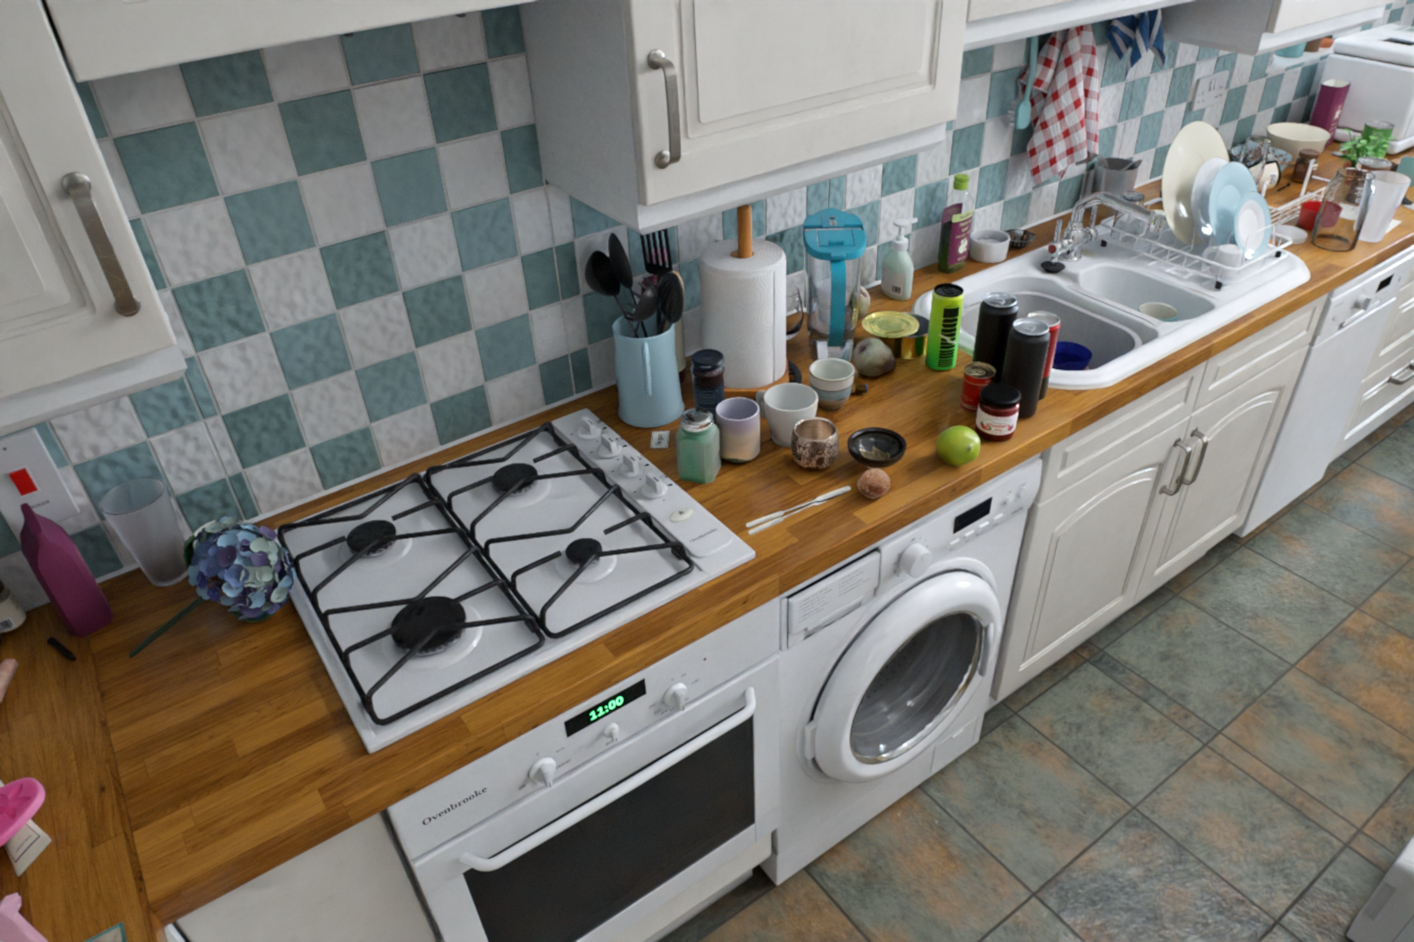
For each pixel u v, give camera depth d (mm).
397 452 1589
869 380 1760
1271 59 2688
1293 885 1861
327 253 1365
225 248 1280
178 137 1184
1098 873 1907
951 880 1911
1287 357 2158
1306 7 2024
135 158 1166
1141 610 2501
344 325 1431
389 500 1506
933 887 1901
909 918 1851
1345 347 2342
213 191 1238
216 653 1259
